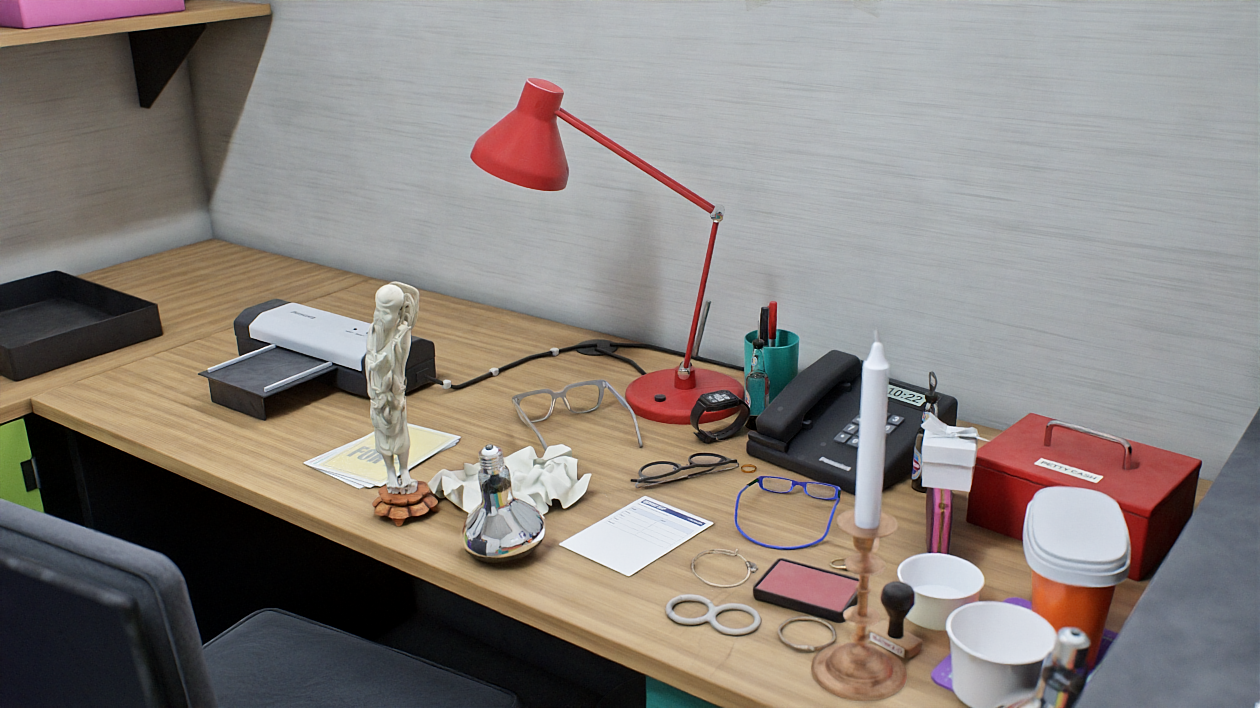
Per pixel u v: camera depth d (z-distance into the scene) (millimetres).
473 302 2162
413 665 1615
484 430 1662
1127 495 1276
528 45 1928
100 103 2337
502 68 1975
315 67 2242
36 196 2272
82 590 1038
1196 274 1435
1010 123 1511
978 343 1626
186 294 2235
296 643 1655
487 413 1715
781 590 1256
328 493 1500
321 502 1479
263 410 1697
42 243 2300
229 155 2478
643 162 1636
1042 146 1496
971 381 1649
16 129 2217
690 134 1797
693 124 1789
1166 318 1471
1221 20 1338
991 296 1595
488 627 2433
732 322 1856
